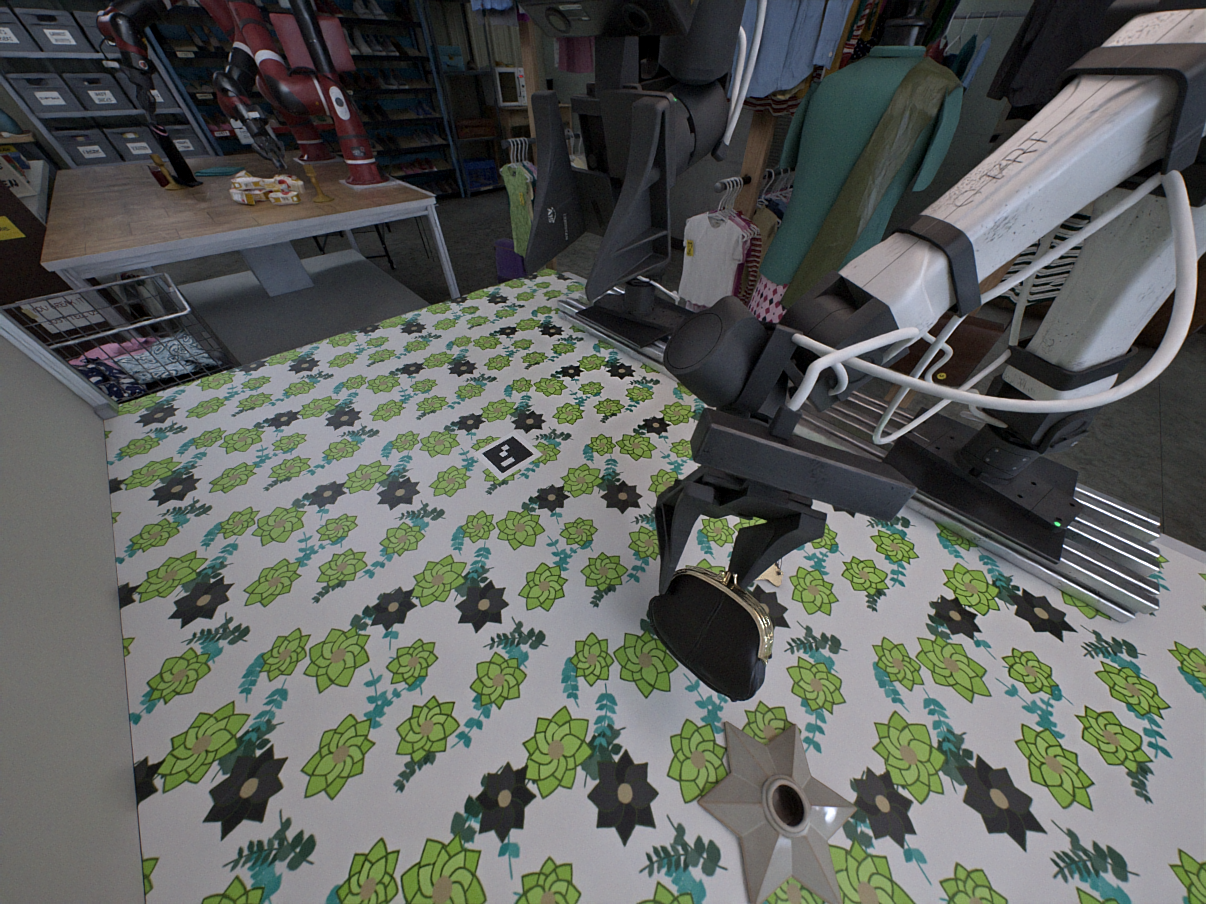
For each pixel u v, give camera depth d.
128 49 1.581
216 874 0.279
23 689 0.285
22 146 2.915
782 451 0.206
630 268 0.306
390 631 0.399
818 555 0.467
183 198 1.710
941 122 0.923
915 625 0.410
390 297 2.514
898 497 0.211
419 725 0.343
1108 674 0.379
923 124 0.944
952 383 1.345
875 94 0.948
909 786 0.318
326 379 0.710
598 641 0.395
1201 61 0.182
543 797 0.310
